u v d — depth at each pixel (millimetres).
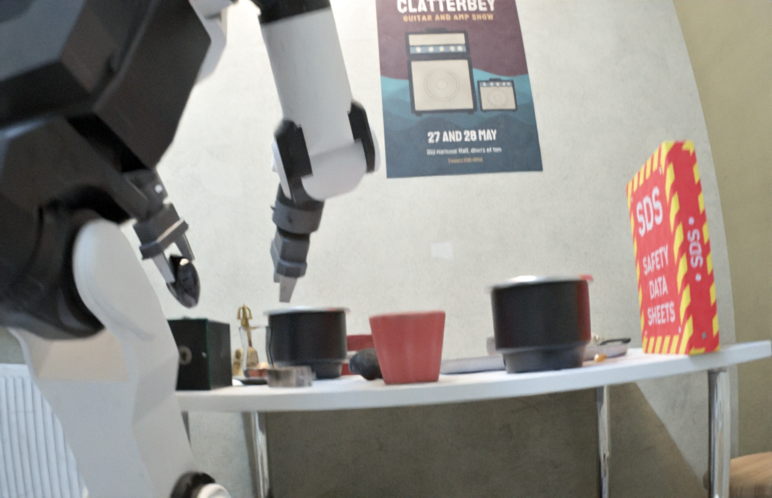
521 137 1574
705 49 1510
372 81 1607
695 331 753
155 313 579
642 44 1626
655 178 861
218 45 681
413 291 1509
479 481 1425
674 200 787
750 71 1289
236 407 753
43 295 451
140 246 1029
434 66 1612
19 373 1379
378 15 1642
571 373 755
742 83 1340
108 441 569
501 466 1431
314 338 1052
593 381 753
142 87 546
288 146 699
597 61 1615
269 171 1566
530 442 1440
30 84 468
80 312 492
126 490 583
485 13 1641
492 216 1540
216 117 1595
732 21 1328
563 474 1424
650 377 752
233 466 1437
